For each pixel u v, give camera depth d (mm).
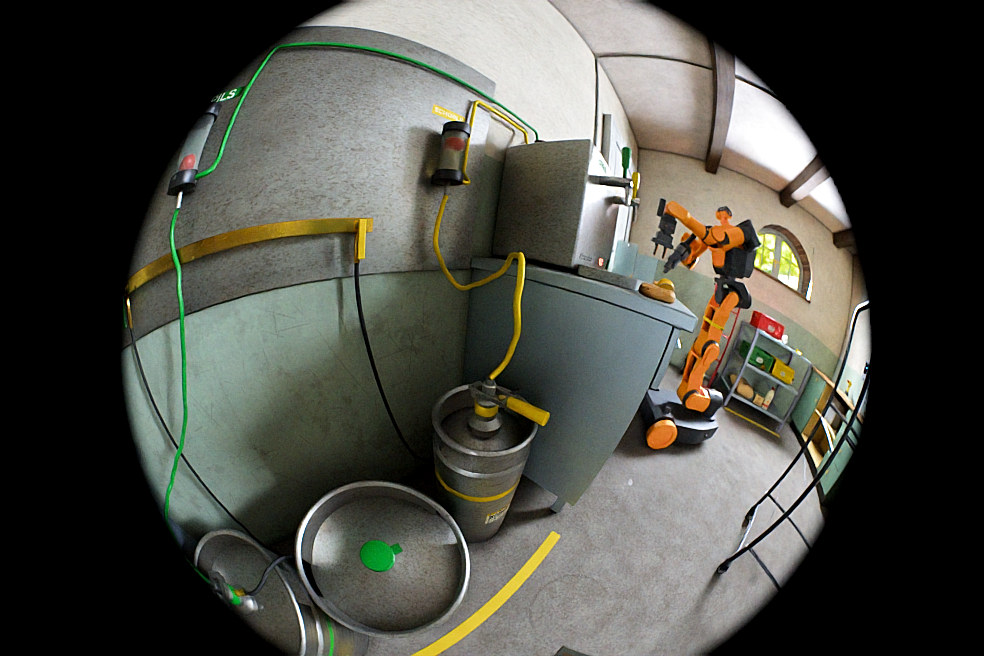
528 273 558
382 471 690
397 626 161
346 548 282
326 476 504
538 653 207
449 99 354
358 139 281
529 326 607
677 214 703
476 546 597
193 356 159
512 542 623
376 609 181
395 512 412
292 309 343
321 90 144
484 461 393
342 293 424
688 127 930
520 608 381
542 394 631
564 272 581
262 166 163
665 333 384
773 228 1022
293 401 391
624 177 464
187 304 127
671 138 1274
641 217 2163
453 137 376
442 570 306
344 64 125
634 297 404
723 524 493
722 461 896
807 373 690
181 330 107
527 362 640
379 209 401
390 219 431
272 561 138
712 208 1500
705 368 998
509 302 632
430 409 785
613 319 455
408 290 557
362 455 602
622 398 476
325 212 315
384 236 439
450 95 347
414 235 495
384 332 546
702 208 1593
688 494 743
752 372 1559
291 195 244
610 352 476
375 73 192
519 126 536
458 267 641
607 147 1050
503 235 668
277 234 240
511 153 558
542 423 370
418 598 233
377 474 675
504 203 632
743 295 781
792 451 675
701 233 686
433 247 550
